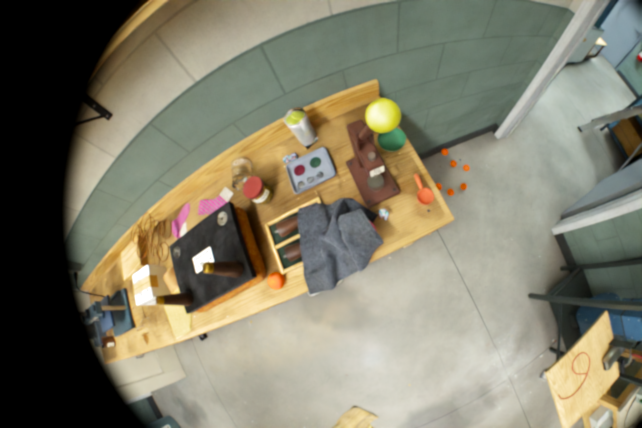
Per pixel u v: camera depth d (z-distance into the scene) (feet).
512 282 4.651
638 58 5.260
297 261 2.028
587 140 5.792
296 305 4.515
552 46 2.648
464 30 2.088
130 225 1.877
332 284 1.929
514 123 4.964
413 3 1.557
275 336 4.298
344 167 2.292
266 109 2.029
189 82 1.203
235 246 1.729
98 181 1.032
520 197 5.195
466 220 5.037
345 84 2.283
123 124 0.953
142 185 1.625
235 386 3.828
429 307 4.539
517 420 3.605
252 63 1.457
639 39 4.636
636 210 2.386
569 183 5.329
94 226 1.274
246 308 1.898
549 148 5.617
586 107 6.250
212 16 0.866
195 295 1.589
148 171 1.566
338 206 2.006
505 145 5.586
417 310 4.523
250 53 1.358
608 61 7.753
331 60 1.882
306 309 4.499
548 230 4.968
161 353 3.318
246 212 2.163
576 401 1.803
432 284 4.670
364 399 3.942
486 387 3.973
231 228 1.771
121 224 1.714
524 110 4.405
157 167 1.632
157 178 1.741
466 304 4.544
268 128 2.176
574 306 3.694
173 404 3.262
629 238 2.663
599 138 5.861
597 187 4.867
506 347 4.238
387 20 1.672
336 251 1.992
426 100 3.268
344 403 3.897
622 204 2.680
